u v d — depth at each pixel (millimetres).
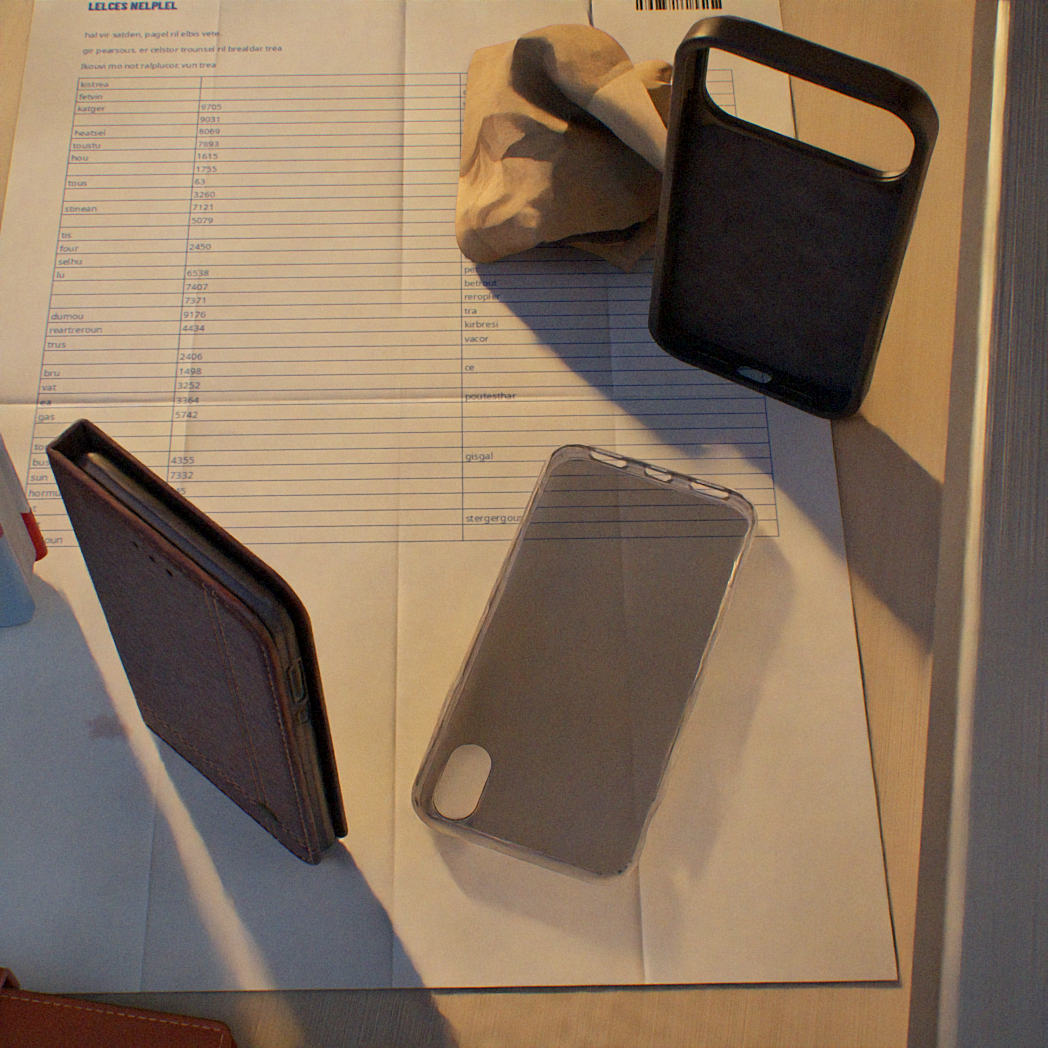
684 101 604
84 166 751
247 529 668
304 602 653
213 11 792
